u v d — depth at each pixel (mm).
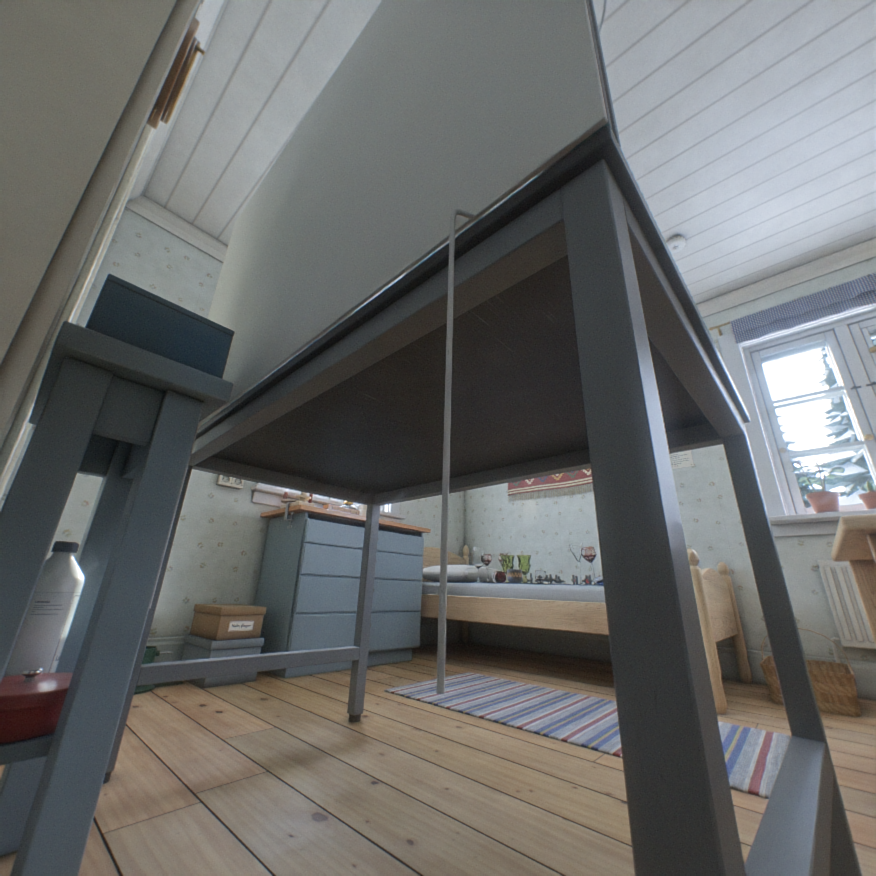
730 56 1519
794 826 363
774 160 1872
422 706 1477
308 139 985
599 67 348
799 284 2479
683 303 483
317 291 649
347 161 726
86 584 751
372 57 798
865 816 819
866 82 1581
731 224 2199
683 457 2642
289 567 2029
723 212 2132
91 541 769
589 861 651
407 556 2516
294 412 827
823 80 1579
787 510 2256
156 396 632
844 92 1614
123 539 552
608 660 2589
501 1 485
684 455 2641
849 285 2259
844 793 915
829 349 2349
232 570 2144
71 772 470
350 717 1286
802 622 2056
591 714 1430
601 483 250
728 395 675
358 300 532
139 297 626
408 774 933
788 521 2133
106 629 519
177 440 628
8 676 579
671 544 219
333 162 785
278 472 1274
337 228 665
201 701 1443
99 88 495
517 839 702
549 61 384
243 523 2238
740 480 744
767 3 1381
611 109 346
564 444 952
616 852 676
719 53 1512
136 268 2106
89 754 484
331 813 763
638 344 267
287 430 925
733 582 2288
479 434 909
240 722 1240
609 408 261
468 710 1426
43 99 449
